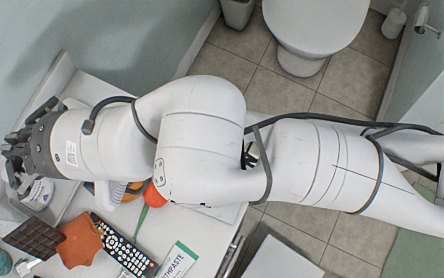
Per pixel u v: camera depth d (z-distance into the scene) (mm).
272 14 1629
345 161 353
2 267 872
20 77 911
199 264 942
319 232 1811
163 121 351
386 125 489
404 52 1975
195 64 2076
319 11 1631
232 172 333
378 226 1815
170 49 1761
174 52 1821
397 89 1814
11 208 981
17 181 473
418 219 376
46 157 436
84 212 955
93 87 1084
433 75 1272
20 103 951
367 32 2138
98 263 941
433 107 1353
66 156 414
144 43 1492
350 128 530
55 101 520
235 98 346
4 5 758
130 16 1302
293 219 1831
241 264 1771
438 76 1208
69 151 410
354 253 1779
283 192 351
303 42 1588
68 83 1089
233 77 2052
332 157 351
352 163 355
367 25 2152
